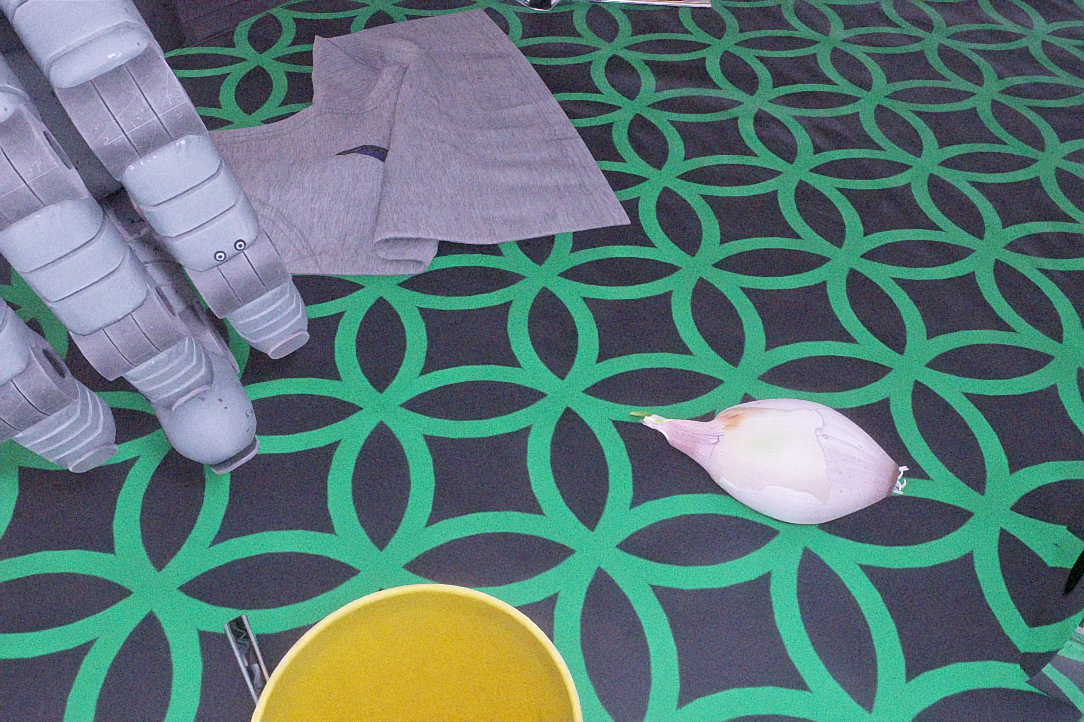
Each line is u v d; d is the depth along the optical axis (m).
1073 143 0.654
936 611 0.382
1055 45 0.766
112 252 0.251
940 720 0.348
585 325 0.501
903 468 0.397
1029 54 0.753
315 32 0.742
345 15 0.766
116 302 0.256
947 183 0.612
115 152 0.236
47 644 0.359
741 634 0.371
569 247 0.550
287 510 0.408
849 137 0.651
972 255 0.557
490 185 0.588
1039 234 0.574
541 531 0.404
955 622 0.378
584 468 0.430
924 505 0.421
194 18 2.498
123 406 0.449
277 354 0.313
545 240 0.554
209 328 0.324
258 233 0.271
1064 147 0.650
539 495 0.418
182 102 0.237
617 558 0.395
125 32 0.233
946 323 0.511
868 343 0.498
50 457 0.285
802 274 0.538
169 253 0.338
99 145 0.233
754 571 0.393
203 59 0.704
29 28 0.228
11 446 0.429
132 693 0.346
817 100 0.687
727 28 0.770
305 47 0.723
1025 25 0.793
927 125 0.666
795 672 0.360
